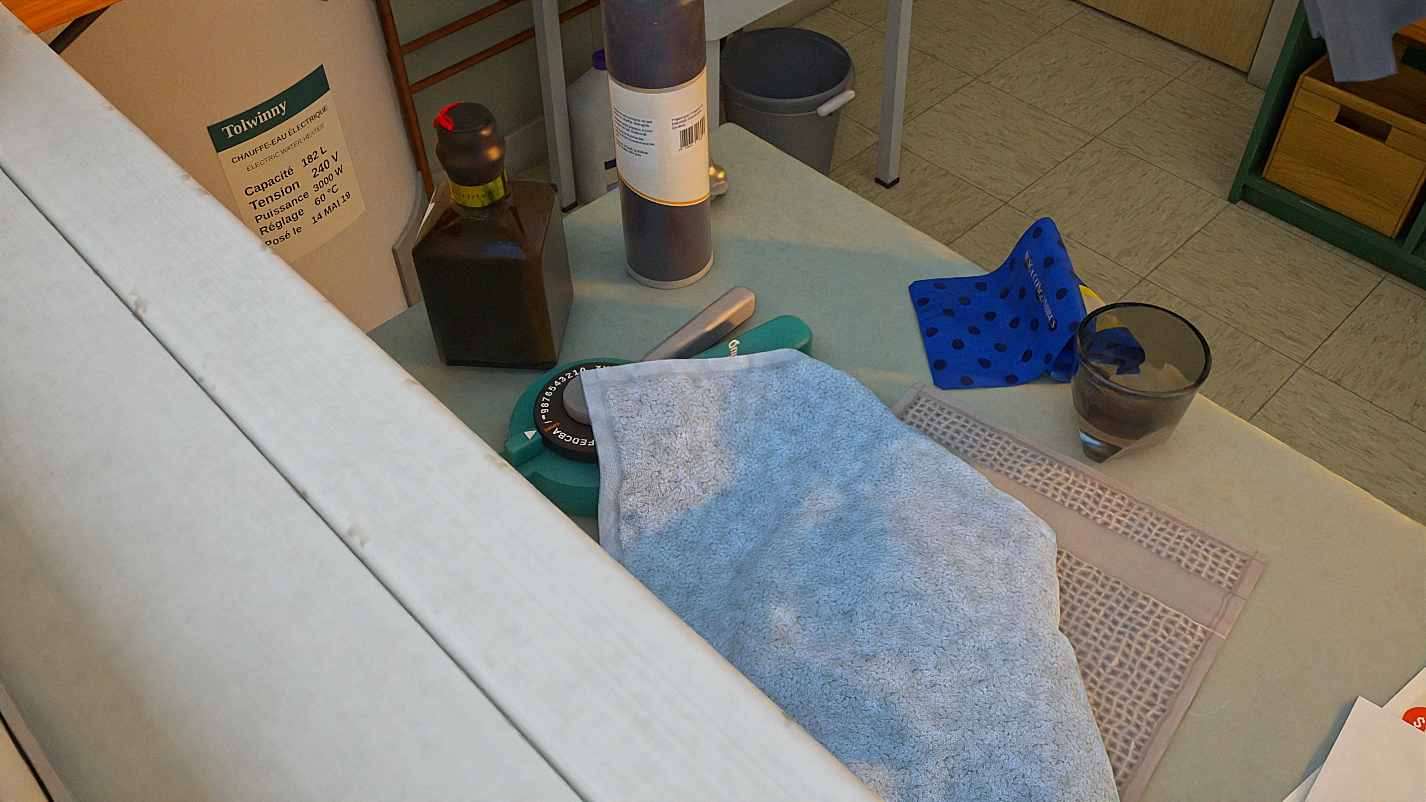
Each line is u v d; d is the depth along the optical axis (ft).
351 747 0.816
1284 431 6.156
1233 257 7.086
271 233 4.345
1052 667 1.807
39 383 1.057
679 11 2.121
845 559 1.944
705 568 2.077
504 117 7.444
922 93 8.305
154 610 0.894
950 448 2.260
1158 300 6.842
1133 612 2.008
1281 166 7.094
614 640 0.871
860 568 1.916
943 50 8.678
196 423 1.022
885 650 1.800
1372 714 1.875
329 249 4.586
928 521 2.011
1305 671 1.937
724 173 2.737
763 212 2.762
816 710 1.764
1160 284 6.934
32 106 1.358
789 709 1.774
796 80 7.578
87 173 1.268
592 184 7.308
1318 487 2.191
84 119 1.338
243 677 0.854
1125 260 7.082
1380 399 6.297
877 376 2.402
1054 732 1.730
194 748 0.817
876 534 1.975
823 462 2.180
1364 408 6.255
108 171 1.270
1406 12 0.670
